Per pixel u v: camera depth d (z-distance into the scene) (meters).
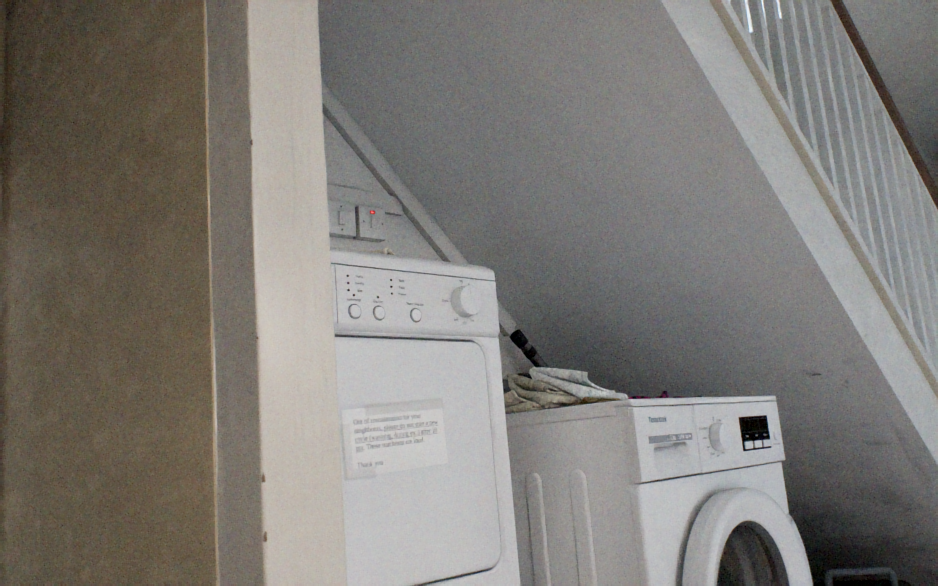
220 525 0.949
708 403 1.733
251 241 0.948
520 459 1.672
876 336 2.065
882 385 2.077
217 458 0.967
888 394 2.088
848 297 1.998
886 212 2.296
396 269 1.487
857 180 2.196
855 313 2.007
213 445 0.968
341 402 1.343
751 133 1.824
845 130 2.229
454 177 2.261
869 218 2.184
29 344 1.467
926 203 2.540
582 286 2.321
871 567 2.577
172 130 1.112
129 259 1.182
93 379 1.244
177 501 1.021
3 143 1.679
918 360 2.203
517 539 1.660
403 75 2.102
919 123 5.072
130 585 1.098
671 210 2.009
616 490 1.520
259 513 0.891
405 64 2.076
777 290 2.027
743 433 1.796
